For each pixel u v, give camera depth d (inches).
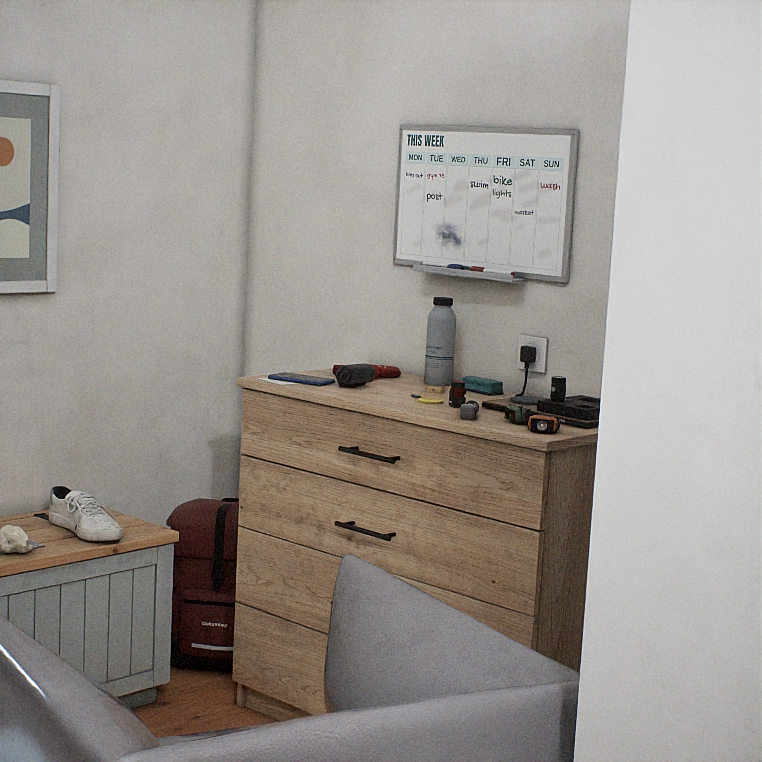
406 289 149.71
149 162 154.00
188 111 156.86
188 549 152.67
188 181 158.21
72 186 147.36
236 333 166.41
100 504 141.41
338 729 68.41
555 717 74.49
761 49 61.90
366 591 92.83
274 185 161.99
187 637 153.42
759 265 62.72
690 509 65.97
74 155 147.01
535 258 137.59
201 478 165.61
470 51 141.67
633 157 66.63
